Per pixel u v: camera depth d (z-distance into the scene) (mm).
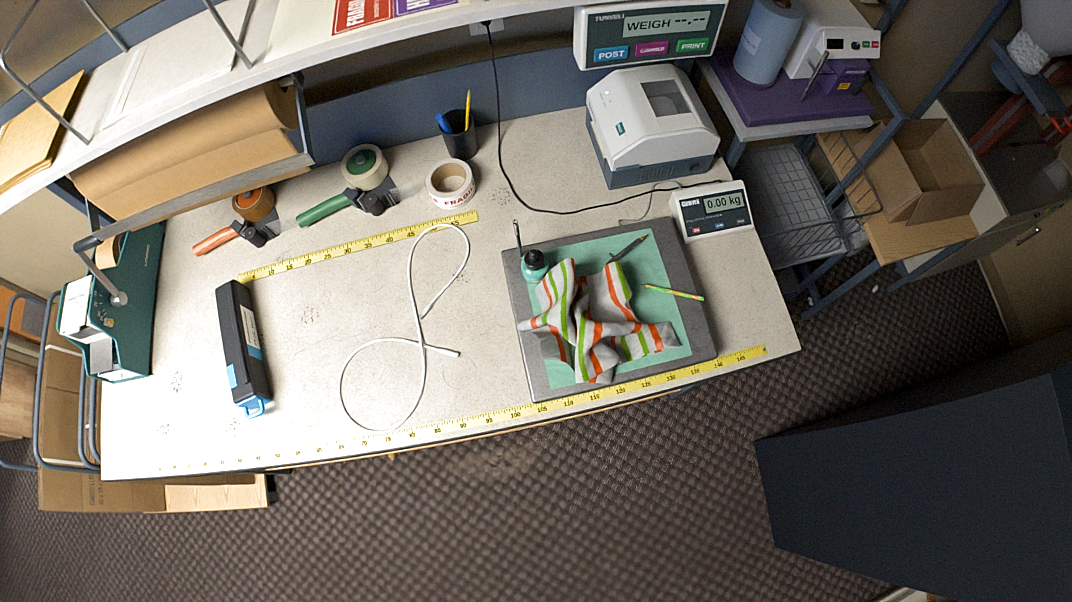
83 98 535
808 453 1221
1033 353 804
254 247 997
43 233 978
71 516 1535
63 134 506
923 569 699
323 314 927
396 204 1015
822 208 1418
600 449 1653
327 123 943
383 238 983
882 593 1341
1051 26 558
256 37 523
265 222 1018
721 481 1581
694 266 930
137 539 1518
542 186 1014
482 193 1014
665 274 863
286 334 914
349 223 1004
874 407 1313
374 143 1046
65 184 779
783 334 868
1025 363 689
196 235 1022
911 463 770
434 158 1057
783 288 1698
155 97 489
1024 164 1178
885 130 1049
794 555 1452
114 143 490
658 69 917
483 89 973
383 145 1061
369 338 904
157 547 1510
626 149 875
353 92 891
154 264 969
